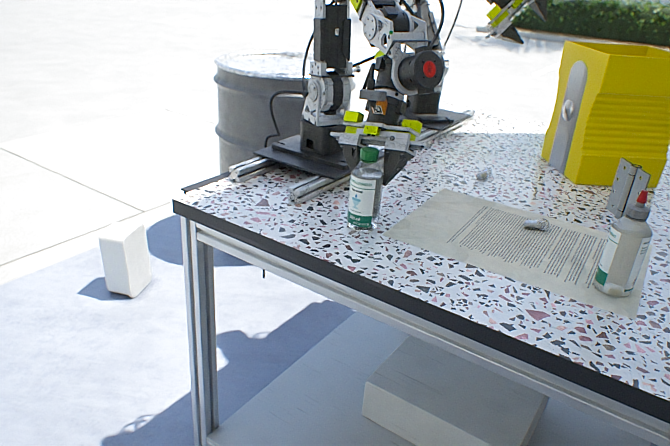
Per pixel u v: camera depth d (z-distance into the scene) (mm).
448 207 1122
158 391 1767
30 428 1601
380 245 953
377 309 882
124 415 1668
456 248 961
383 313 873
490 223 1065
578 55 1284
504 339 748
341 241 957
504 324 764
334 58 1151
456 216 1084
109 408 1689
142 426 1635
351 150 997
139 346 1959
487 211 1117
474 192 1208
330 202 1106
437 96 1607
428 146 926
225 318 2141
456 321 784
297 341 2043
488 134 1640
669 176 1397
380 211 1083
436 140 1548
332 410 1428
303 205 1084
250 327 2101
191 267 1142
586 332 760
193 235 1090
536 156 1475
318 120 1190
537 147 1552
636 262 818
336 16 1123
